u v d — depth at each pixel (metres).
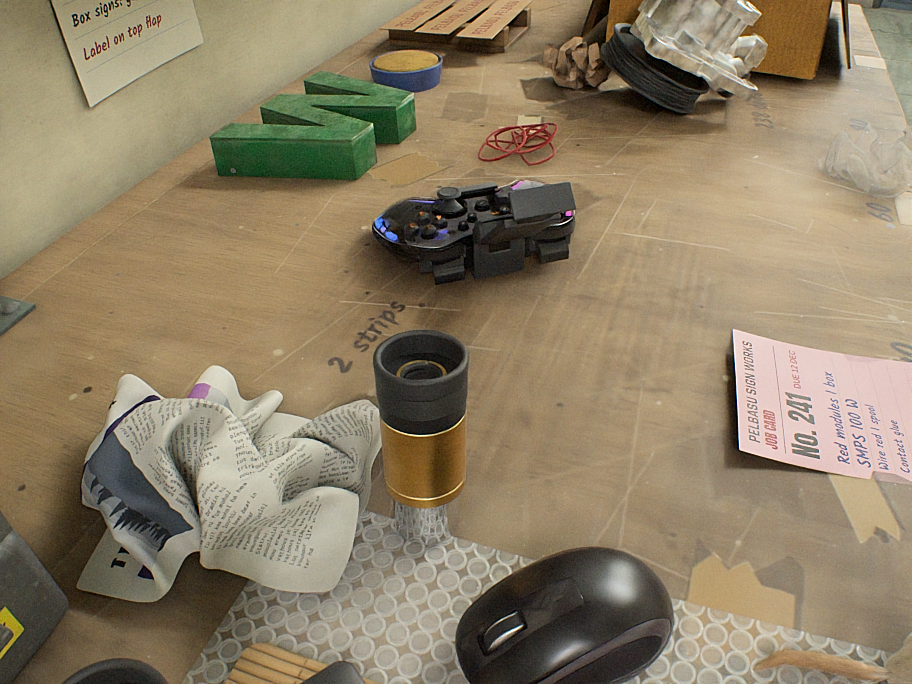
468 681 0.271
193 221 0.594
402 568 0.328
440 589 0.319
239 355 0.453
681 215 0.575
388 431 0.298
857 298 0.480
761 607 0.304
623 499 0.355
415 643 0.298
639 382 0.422
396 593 0.317
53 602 0.289
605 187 0.616
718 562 0.323
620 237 0.550
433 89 0.821
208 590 0.320
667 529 0.339
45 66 0.551
